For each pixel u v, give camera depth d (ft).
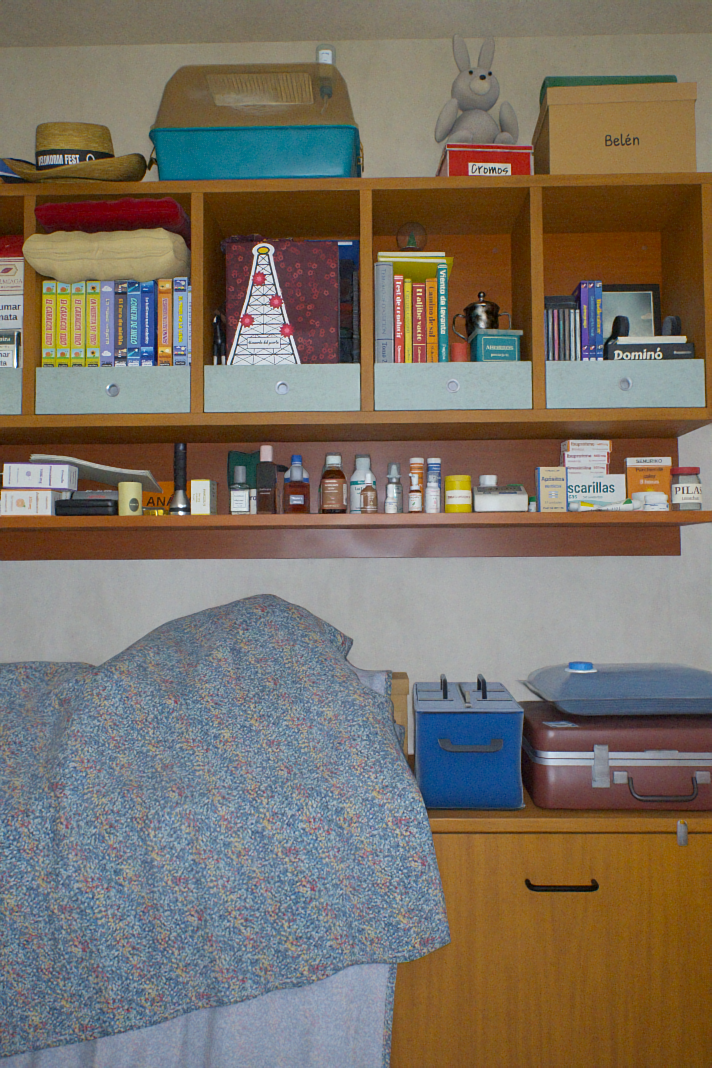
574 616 6.761
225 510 6.795
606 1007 4.950
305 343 6.119
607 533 6.719
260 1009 4.911
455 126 6.415
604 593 6.764
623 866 4.983
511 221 6.633
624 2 6.561
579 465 6.516
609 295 6.818
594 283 6.107
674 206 6.376
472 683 6.384
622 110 6.119
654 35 6.956
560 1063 4.942
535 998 4.961
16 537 6.822
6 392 6.048
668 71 6.940
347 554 6.757
